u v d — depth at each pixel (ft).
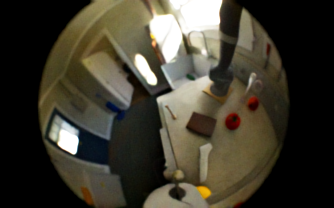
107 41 5.876
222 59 0.455
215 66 0.714
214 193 0.260
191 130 0.914
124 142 4.976
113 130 6.390
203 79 1.429
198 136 0.829
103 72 4.719
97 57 3.944
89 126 4.234
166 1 0.938
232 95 0.874
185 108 1.143
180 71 3.308
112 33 2.227
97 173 2.051
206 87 1.152
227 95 0.892
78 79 3.194
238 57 0.719
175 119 1.099
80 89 3.912
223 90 0.898
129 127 5.679
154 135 4.417
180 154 0.787
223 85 0.825
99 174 2.029
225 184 0.278
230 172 0.355
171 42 2.453
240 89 0.833
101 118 6.005
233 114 0.618
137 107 6.696
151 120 5.187
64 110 1.927
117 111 6.547
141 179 2.842
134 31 2.652
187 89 1.454
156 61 4.593
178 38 2.386
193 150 0.754
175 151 0.835
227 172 0.379
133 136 4.991
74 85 3.229
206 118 0.867
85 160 2.239
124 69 13.969
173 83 3.549
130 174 3.198
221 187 0.278
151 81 5.743
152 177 2.809
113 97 5.953
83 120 3.782
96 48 4.992
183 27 2.063
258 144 0.285
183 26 2.008
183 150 0.804
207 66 2.103
